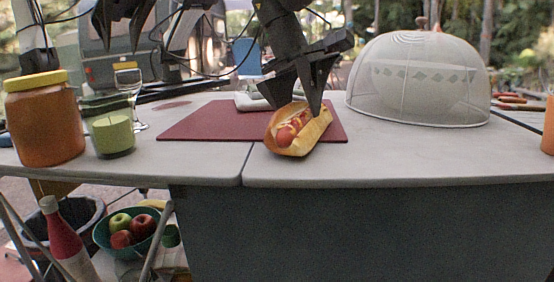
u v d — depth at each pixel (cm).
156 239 32.7
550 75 442.8
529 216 28.6
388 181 26.8
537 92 321.9
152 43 420.6
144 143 38.4
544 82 29.4
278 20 37.8
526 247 30.6
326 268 33.4
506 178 25.6
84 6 409.2
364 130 41.7
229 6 715.6
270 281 35.2
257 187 29.6
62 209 78.5
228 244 33.2
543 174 25.0
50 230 42.7
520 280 33.0
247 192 29.9
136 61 437.5
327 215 30.4
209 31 582.0
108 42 41.7
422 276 33.7
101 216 71.1
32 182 50.6
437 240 30.9
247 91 62.9
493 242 30.6
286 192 29.5
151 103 68.1
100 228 66.4
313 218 30.7
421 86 42.2
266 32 39.7
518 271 32.3
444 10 1731.9
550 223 28.8
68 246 44.2
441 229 30.2
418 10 1556.4
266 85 40.7
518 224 29.2
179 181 28.7
